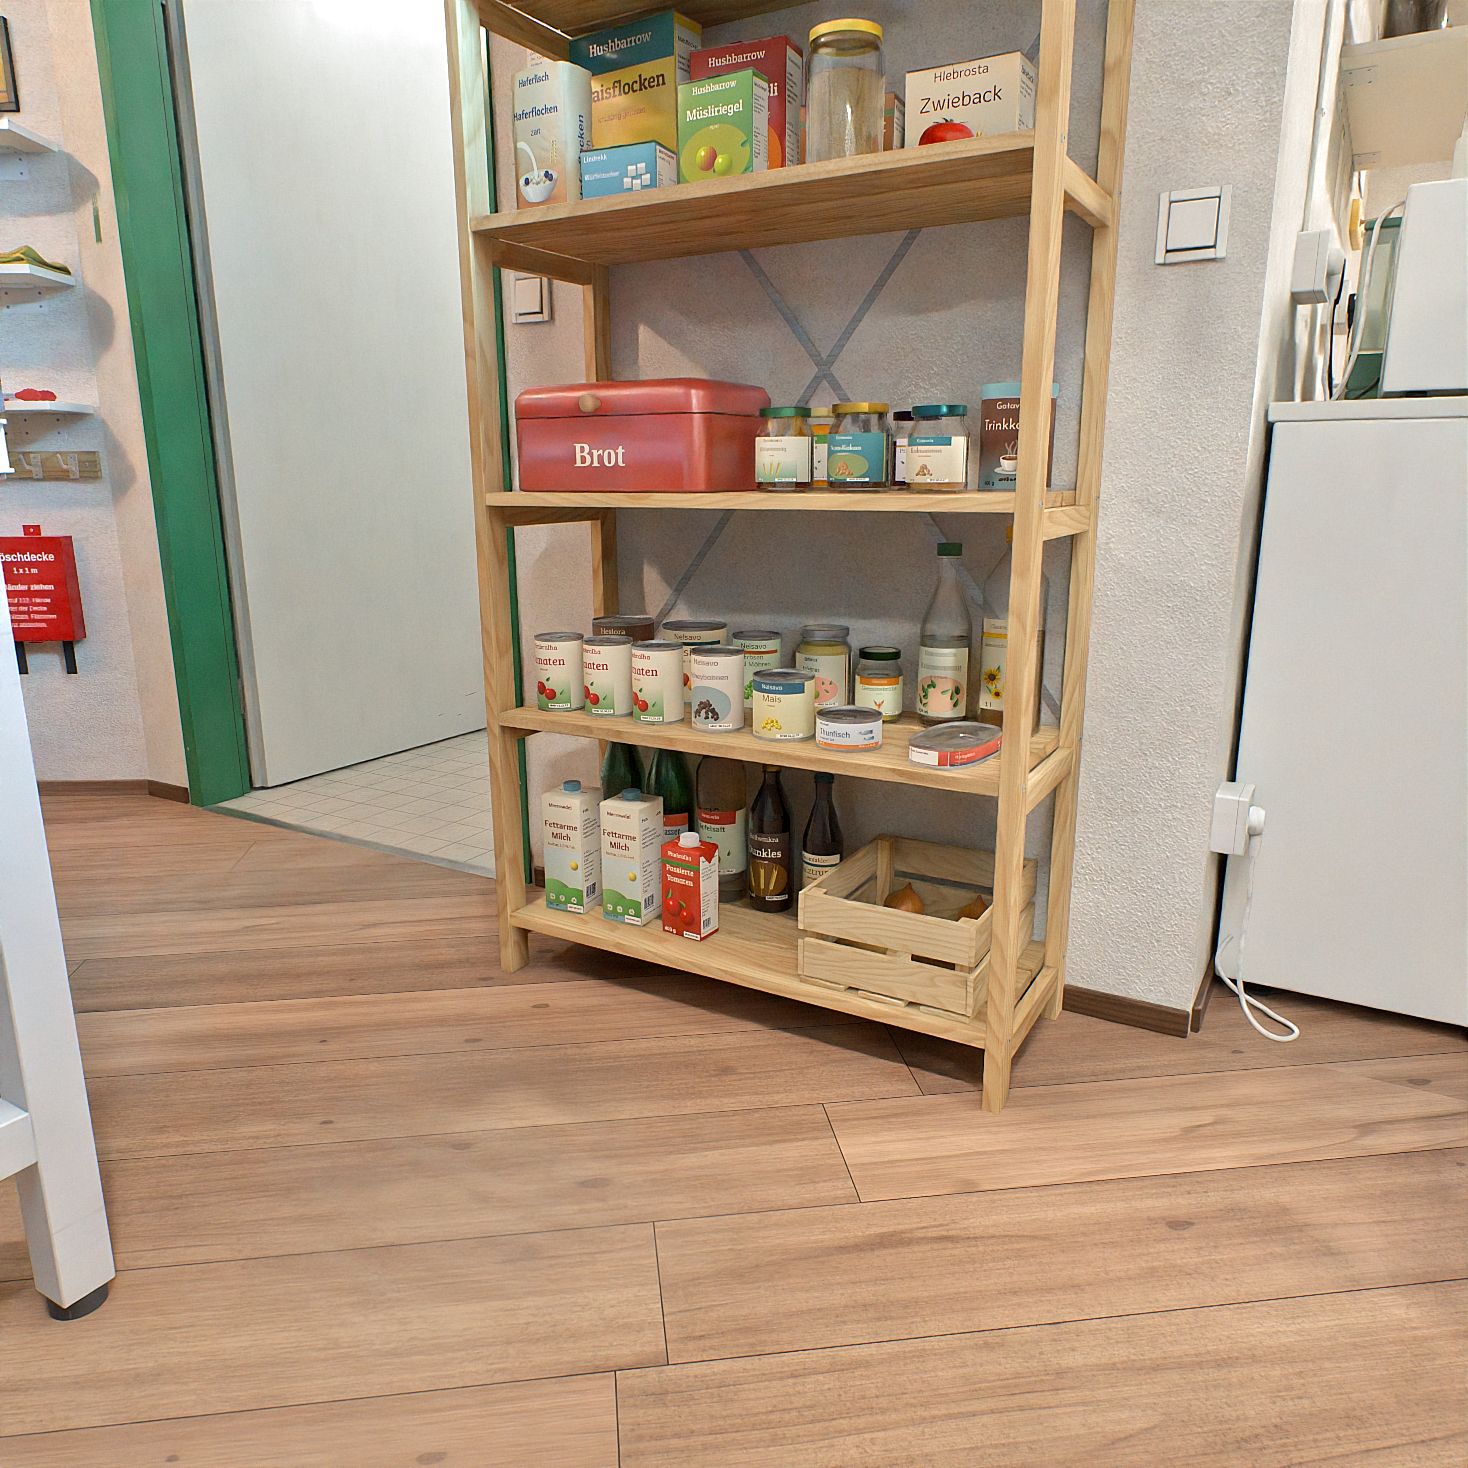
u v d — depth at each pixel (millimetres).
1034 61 1371
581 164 1430
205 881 2128
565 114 1439
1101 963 1567
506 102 1775
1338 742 1489
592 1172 1239
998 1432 902
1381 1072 1430
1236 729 1626
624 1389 947
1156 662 1445
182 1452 889
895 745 1429
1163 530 1407
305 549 2737
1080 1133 1305
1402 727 1447
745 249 1611
